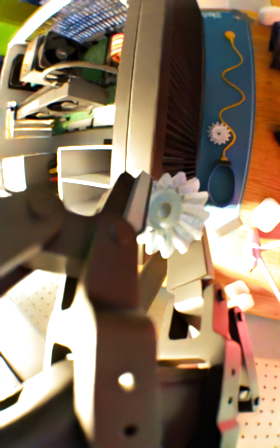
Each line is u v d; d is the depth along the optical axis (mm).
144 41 71
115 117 104
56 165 296
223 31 141
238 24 118
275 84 150
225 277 312
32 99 228
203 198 61
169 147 144
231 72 178
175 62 98
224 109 211
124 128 104
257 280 278
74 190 215
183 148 169
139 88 88
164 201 71
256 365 185
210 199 263
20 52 183
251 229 256
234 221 269
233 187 253
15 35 126
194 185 65
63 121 328
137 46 75
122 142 108
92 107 261
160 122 98
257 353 225
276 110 170
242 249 278
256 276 277
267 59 134
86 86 201
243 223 264
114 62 225
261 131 198
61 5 91
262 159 214
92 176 207
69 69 228
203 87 201
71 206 208
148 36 68
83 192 231
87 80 198
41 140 361
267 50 124
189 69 135
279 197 217
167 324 58
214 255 310
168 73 88
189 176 244
